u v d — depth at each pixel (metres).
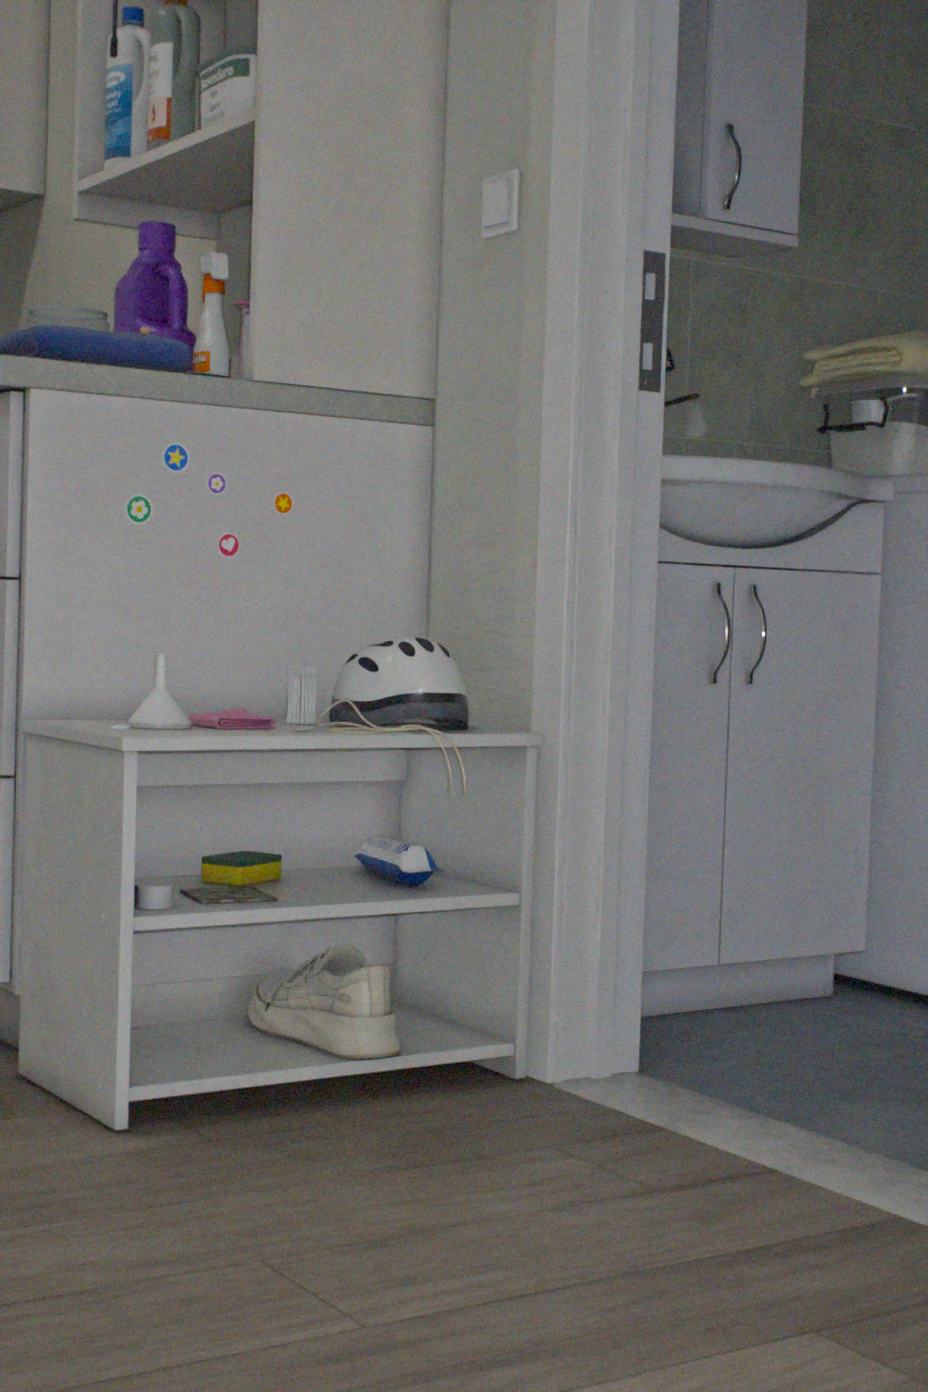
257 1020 2.587
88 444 2.517
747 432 3.443
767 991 3.136
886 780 3.230
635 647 2.583
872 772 3.149
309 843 2.731
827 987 3.210
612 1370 1.592
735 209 3.200
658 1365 1.606
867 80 3.555
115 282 3.751
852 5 3.524
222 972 2.667
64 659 2.515
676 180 3.230
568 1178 2.129
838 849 3.116
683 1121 2.367
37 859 2.444
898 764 3.207
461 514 2.751
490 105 2.695
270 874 2.569
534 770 2.545
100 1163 2.125
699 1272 1.837
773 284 3.457
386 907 2.435
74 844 2.346
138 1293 1.731
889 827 3.224
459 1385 1.550
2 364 2.448
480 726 2.654
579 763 2.543
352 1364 1.586
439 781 2.711
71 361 2.538
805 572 3.043
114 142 3.156
